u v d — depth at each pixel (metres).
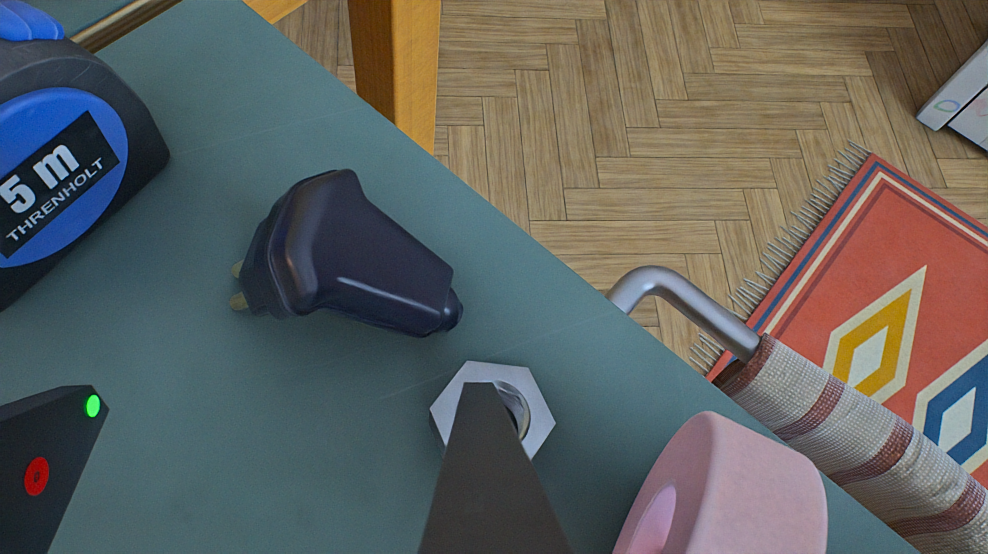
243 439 0.205
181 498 0.197
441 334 0.224
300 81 0.260
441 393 0.200
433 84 0.554
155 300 0.220
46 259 0.214
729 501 0.143
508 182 1.159
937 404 1.064
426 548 0.081
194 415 0.206
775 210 1.190
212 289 0.223
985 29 1.424
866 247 1.170
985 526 0.252
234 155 0.244
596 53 1.296
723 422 0.163
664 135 1.233
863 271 1.149
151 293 0.220
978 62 1.170
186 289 0.222
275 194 0.239
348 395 0.213
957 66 1.373
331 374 0.215
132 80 0.253
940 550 0.268
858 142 1.270
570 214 1.146
